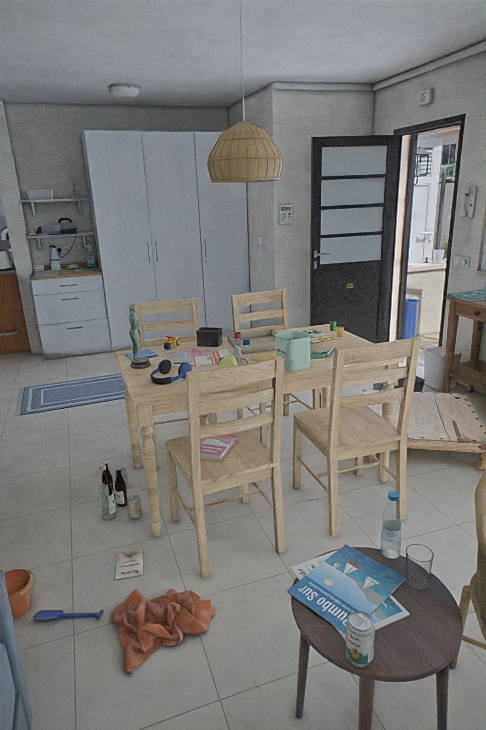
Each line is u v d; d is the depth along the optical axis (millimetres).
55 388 4479
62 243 5486
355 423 2554
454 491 2750
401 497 2489
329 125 4754
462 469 2959
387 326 5176
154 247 5284
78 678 1772
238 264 5636
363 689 1246
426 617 1339
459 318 4146
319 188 4533
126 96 4416
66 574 2255
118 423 3740
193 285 5538
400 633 1294
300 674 1546
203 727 1594
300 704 1587
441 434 2983
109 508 2596
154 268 5347
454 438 2931
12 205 5038
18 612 2026
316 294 4835
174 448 2373
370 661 1200
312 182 4506
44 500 2817
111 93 4410
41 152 5179
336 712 1623
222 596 2093
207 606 2009
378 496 2727
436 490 2764
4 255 5220
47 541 2478
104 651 1869
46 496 2854
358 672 1202
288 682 1723
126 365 2648
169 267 5395
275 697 1676
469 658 1790
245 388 2400
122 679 1760
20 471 3132
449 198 11122
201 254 5487
